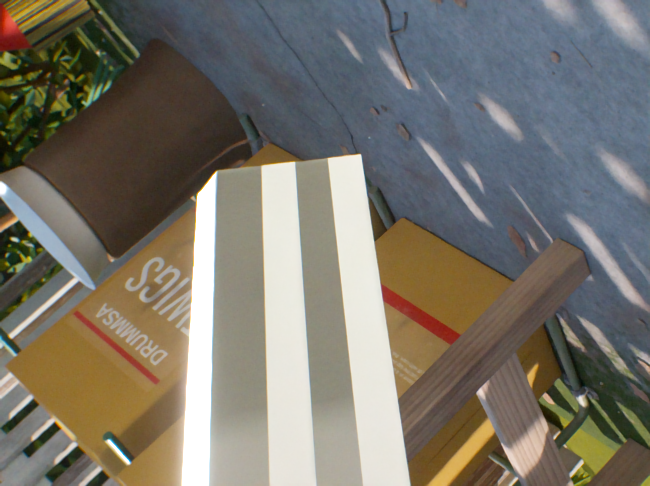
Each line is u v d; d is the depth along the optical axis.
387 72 2.156
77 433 2.469
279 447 0.085
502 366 2.091
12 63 4.229
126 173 2.857
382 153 2.445
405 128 2.273
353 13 2.086
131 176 2.861
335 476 0.083
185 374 2.502
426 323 2.399
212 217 0.108
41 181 2.821
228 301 0.098
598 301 2.193
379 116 2.322
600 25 1.580
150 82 2.913
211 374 0.091
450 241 2.516
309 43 2.318
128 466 2.375
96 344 2.623
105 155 2.846
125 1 2.959
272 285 0.100
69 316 2.709
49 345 2.666
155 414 2.487
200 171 2.986
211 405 0.089
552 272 2.075
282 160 2.845
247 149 3.055
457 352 2.026
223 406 0.089
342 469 0.083
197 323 0.099
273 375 0.091
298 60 2.419
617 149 1.769
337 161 0.114
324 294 0.098
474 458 2.473
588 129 1.789
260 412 0.088
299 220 0.107
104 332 2.640
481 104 1.980
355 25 2.114
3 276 3.792
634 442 2.548
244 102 2.846
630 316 2.140
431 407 1.973
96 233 2.878
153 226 2.995
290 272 0.101
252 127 2.907
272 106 2.724
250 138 2.926
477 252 2.451
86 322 2.678
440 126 2.154
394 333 2.405
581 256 2.087
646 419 2.426
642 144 1.710
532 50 1.746
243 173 0.113
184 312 2.607
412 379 2.321
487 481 2.741
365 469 0.083
